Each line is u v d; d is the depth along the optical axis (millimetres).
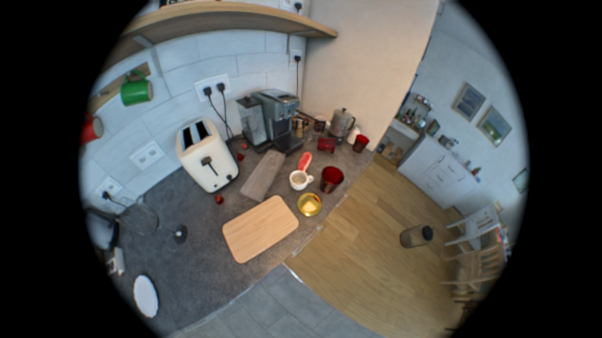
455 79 624
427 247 910
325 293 704
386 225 1166
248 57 366
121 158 146
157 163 302
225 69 337
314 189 421
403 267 804
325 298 671
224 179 363
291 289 718
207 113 399
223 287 179
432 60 738
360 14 232
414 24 141
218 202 329
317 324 493
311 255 947
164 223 237
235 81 404
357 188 1506
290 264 875
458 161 908
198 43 194
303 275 815
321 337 395
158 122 244
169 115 270
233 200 356
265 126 483
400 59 269
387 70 333
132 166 199
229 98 436
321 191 418
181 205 300
